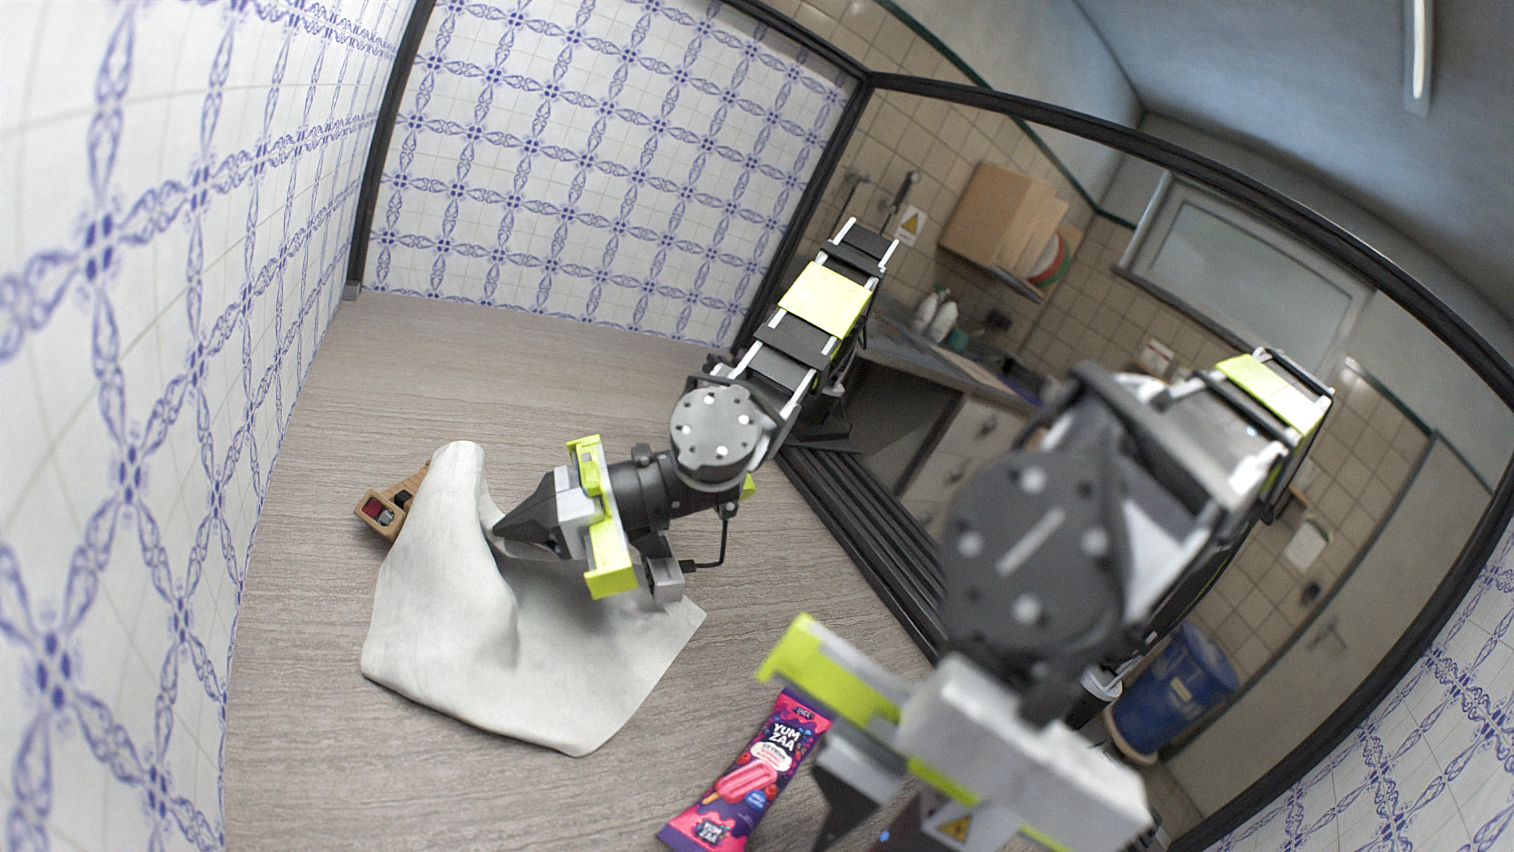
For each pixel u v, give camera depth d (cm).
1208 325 184.1
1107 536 12.5
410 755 29.3
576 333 98.3
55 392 7.6
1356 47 45.5
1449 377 78.0
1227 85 123.1
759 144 94.3
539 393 75.1
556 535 38.4
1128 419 15.0
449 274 85.3
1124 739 173.8
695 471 35.4
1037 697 13.0
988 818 18.6
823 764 20.9
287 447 44.8
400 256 78.7
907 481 201.5
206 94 12.4
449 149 71.3
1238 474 14.3
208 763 18.5
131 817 8.9
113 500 12.2
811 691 22.4
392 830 24.5
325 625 33.4
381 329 71.1
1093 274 238.8
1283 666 141.7
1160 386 18.2
